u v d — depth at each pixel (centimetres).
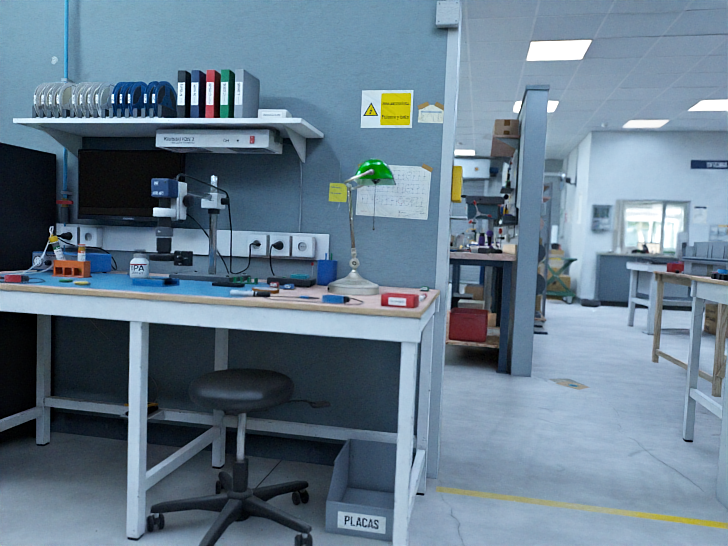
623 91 720.8
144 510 178.0
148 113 225.2
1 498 199.5
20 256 239.0
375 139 228.5
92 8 250.9
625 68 629.3
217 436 227.6
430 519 196.7
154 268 251.2
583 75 659.9
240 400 165.4
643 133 952.8
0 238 228.6
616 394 377.5
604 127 936.2
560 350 530.4
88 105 227.5
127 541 175.1
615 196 966.6
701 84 678.5
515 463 250.5
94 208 244.3
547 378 415.1
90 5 251.0
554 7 476.9
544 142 410.5
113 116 227.0
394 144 227.0
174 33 243.7
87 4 251.3
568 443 279.0
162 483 216.3
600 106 799.8
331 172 232.8
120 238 252.5
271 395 169.8
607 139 964.6
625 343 585.8
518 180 450.6
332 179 232.9
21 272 224.1
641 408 346.5
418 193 226.0
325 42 230.6
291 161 236.0
